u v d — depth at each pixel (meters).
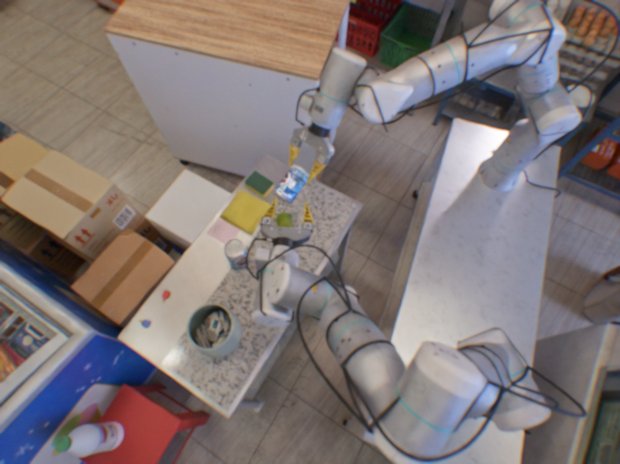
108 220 1.599
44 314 1.229
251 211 1.412
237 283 1.301
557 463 1.156
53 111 2.594
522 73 1.084
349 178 2.339
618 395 1.160
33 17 2.992
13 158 1.615
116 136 2.498
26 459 1.238
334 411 1.801
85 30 2.924
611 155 2.029
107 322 1.592
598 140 1.850
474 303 1.327
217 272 1.322
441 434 0.556
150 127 2.525
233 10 1.572
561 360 1.420
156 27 1.535
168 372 1.187
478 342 0.849
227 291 1.290
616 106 2.229
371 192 2.295
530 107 1.212
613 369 1.197
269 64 1.442
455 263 1.389
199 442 1.755
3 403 1.075
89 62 2.782
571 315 1.974
